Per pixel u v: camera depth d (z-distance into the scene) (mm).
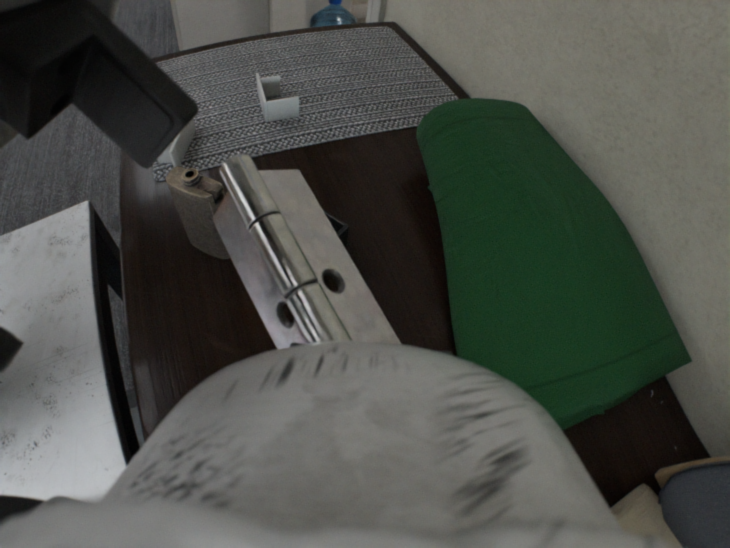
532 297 296
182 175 262
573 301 285
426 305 328
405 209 378
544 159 327
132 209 348
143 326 291
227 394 50
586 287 283
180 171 273
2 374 283
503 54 411
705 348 270
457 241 324
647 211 303
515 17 368
